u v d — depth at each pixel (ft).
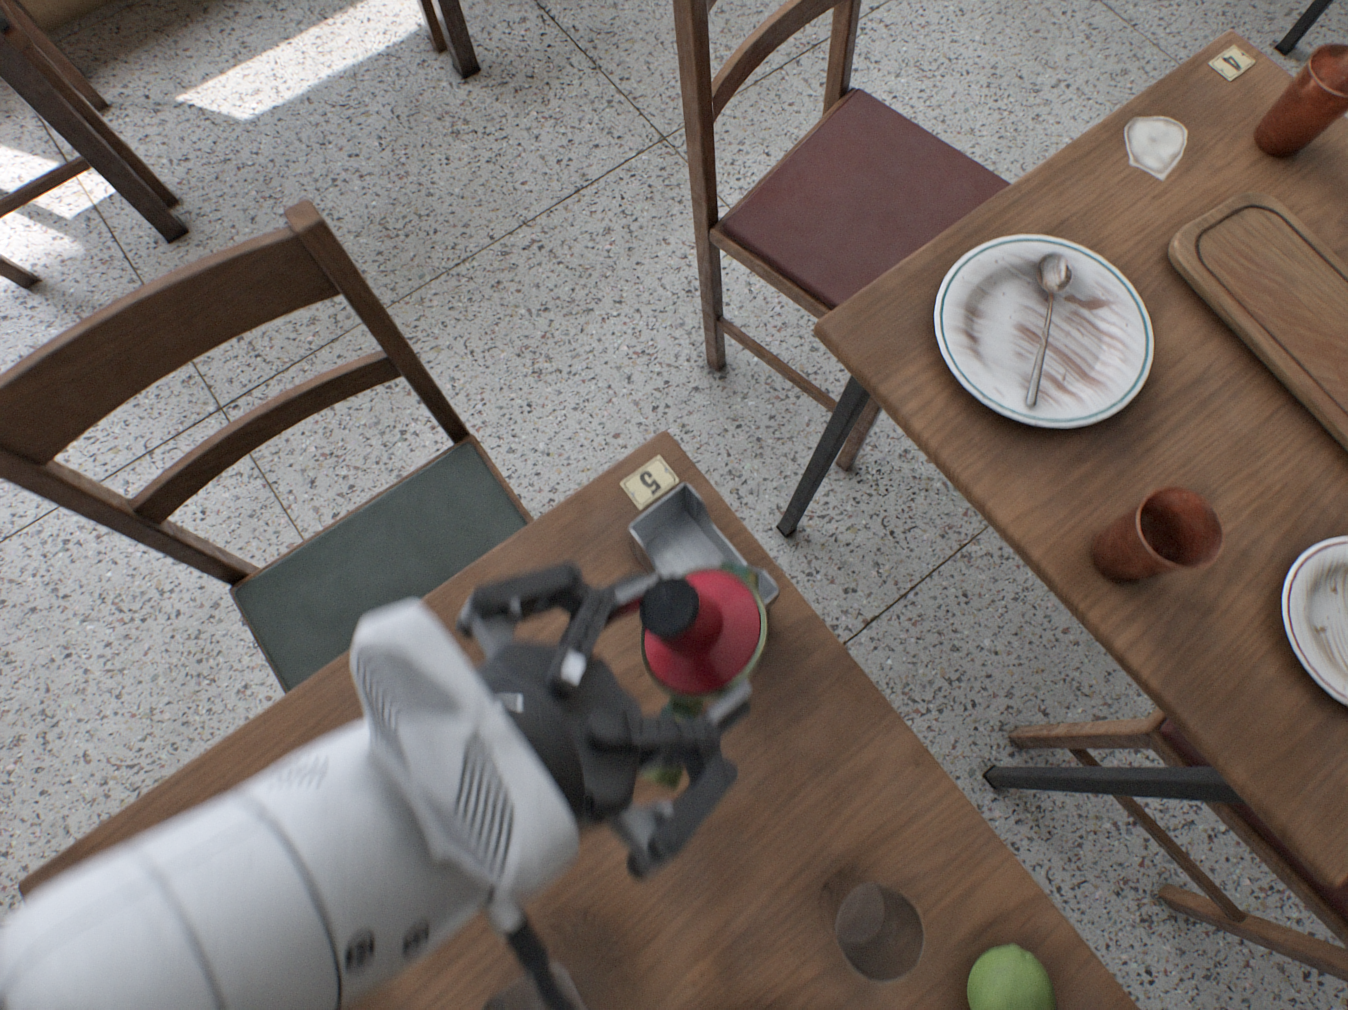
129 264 5.613
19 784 4.472
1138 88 6.153
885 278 2.685
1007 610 4.804
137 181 5.181
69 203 5.783
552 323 5.460
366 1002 1.982
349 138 5.984
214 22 6.365
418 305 5.506
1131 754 4.529
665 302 5.516
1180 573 2.347
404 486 3.463
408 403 5.258
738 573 1.317
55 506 5.017
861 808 2.132
